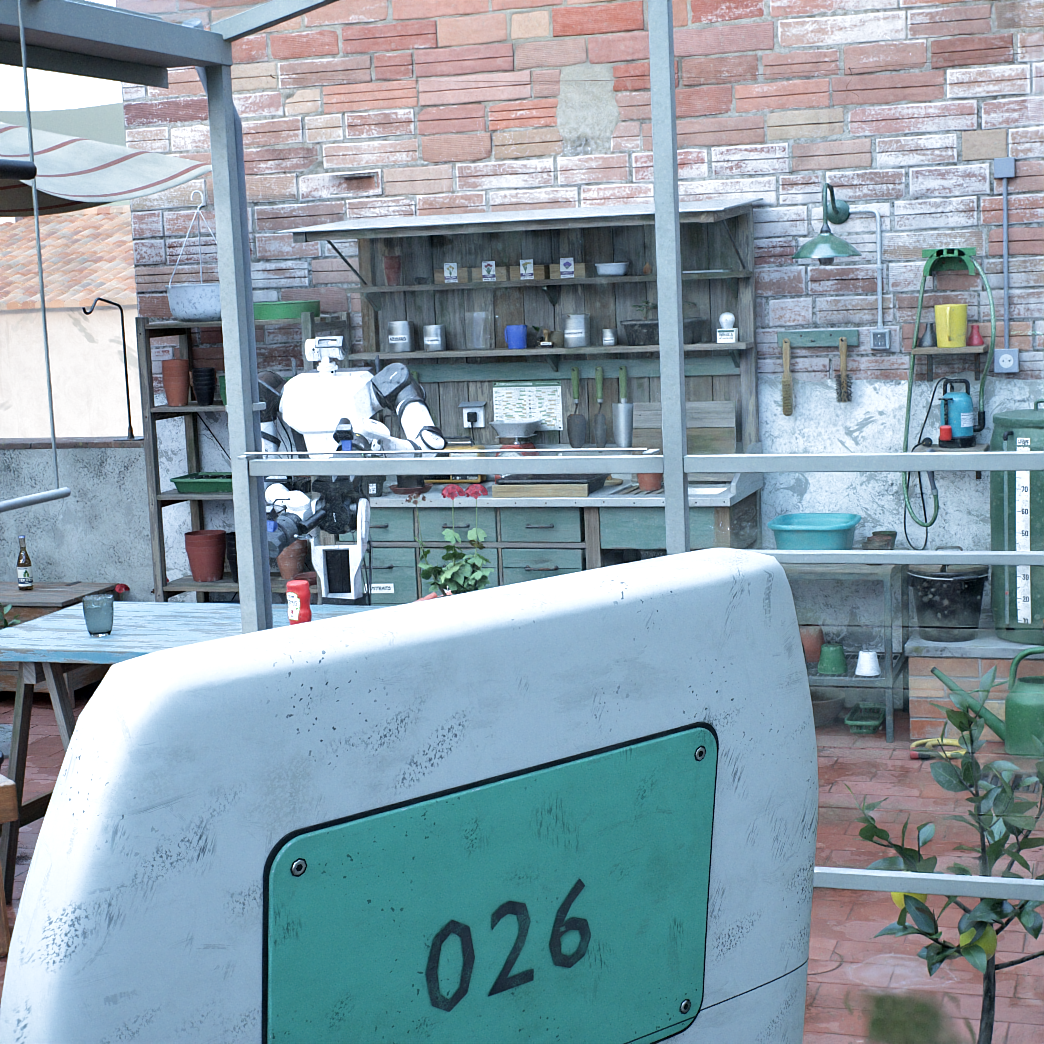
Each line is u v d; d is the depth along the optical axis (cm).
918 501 705.7
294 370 592.3
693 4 706.7
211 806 72.9
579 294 731.7
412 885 80.2
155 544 764.9
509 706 82.1
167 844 72.0
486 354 728.2
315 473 301.7
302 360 777.3
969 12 676.1
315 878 76.6
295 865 75.7
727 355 716.8
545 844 85.0
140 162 707.7
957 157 685.0
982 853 306.4
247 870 74.6
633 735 87.7
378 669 76.7
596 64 721.6
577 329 719.9
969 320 691.8
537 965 86.2
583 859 86.8
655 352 725.4
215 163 299.3
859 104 693.1
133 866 71.3
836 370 709.2
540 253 734.3
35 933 72.0
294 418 575.1
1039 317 683.5
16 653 512.3
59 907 71.0
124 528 814.4
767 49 700.6
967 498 700.0
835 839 562.1
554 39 725.3
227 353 303.3
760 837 95.5
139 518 811.4
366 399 574.7
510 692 81.9
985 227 685.2
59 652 508.0
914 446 700.3
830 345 704.8
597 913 88.2
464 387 751.9
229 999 75.3
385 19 745.6
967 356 693.1
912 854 311.8
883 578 661.9
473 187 743.4
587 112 724.6
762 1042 98.7
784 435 718.0
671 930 91.9
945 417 681.2
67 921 70.7
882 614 716.0
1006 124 677.6
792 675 94.9
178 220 785.8
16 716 523.2
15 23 242.8
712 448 710.2
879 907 502.4
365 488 599.2
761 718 93.7
